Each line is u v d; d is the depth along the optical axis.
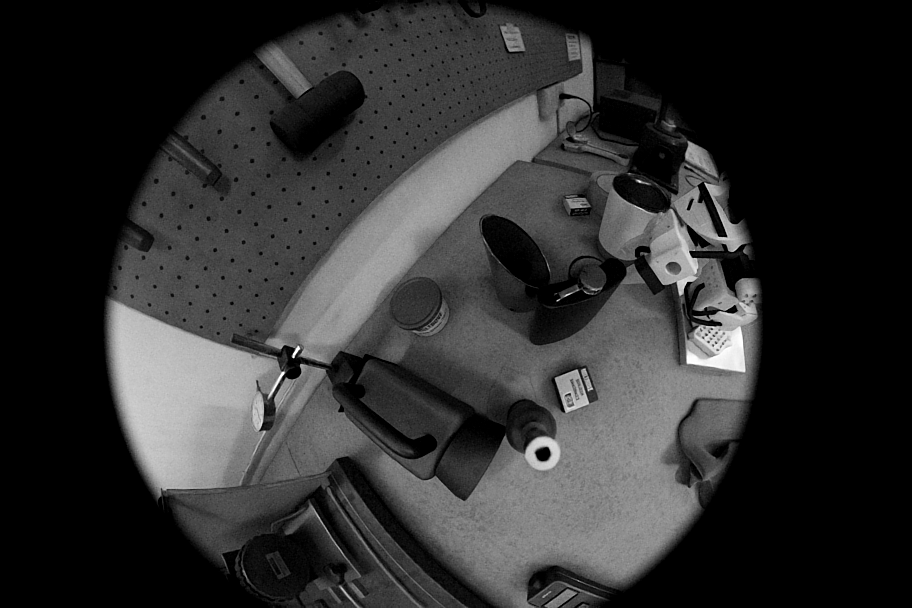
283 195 0.162
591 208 0.276
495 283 0.248
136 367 0.091
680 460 0.105
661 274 0.105
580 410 0.197
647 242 0.133
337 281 0.307
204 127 0.057
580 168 0.361
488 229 0.199
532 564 0.133
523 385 0.238
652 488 0.112
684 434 0.112
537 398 0.225
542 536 0.149
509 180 0.379
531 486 0.186
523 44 0.148
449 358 0.292
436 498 0.221
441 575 0.145
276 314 0.233
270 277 0.203
